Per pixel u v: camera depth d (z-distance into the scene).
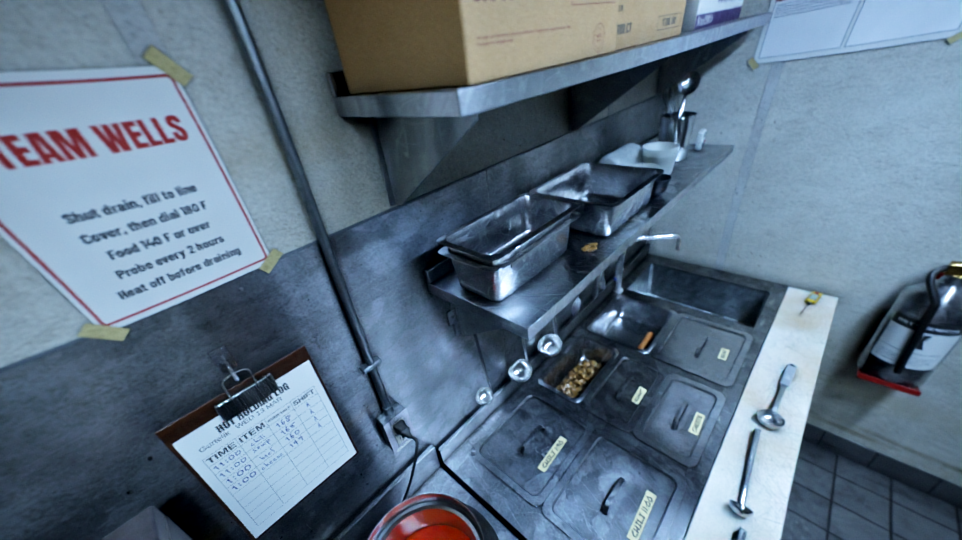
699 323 1.500
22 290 0.433
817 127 1.360
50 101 0.407
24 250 0.423
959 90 1.157
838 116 1.317
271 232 0.595
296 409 0.690
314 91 0.582
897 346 1.376
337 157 0.638
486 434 1.184
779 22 1.309
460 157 0.845
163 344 0.534
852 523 1.618
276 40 0.528
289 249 0.624
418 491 1.058
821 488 1.731
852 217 1.409
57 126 0.414
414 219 0.799
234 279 0.575
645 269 1.883
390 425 0.877
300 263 0.643
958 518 1.621
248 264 0.582
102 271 0.467
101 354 0.491
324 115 0.603
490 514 0.982
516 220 0.936
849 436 1.775
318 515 0.843
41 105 0.404
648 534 0.904
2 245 0.415
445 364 1.023
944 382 1.475
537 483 1.037
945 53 1.145
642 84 1.408
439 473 1.096
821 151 1.380
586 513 0.957
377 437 0.910
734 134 1.522
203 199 0.516
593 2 0.570
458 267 0.786
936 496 1.677
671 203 1.115
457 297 0.813
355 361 0.793
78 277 0.455
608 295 1.734
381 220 0.739
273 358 0.657
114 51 0.429
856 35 1.220
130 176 0.459
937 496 1.675
